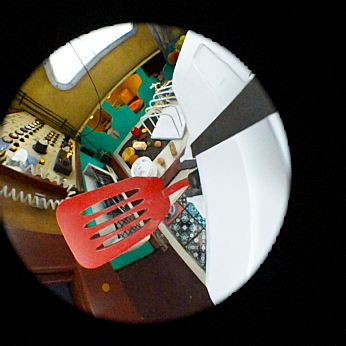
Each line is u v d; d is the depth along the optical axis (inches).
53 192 7.21
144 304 3.72
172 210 15.12
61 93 13.77
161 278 6.44
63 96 14.39
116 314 2.46
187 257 11.08
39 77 9.21
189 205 13.93
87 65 13.11
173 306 4.18
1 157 3.42
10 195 3.50
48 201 5.62
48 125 14.88
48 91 11.86
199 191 3.78
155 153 19.39
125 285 4.45
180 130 17.15
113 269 4.88
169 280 6.60
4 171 3.82
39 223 4.40
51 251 3.38
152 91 23.96
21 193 3.94
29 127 8.92
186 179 4.29
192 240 11.75
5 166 3.80
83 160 16.75
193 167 4.21
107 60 14.48
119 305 2.97
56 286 2.96
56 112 15.31
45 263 2.70
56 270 2.97
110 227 8.79
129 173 21.73
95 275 3.85
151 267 7.10
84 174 13.18
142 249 9.07
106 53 13.16
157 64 24.67
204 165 2.32
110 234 2.68
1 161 3.50
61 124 17.46
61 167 8.61
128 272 5.50
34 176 5.69
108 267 4.79
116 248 2.63
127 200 3.21
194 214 13.03
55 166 8.20
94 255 2.29
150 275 6.23
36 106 11.78
